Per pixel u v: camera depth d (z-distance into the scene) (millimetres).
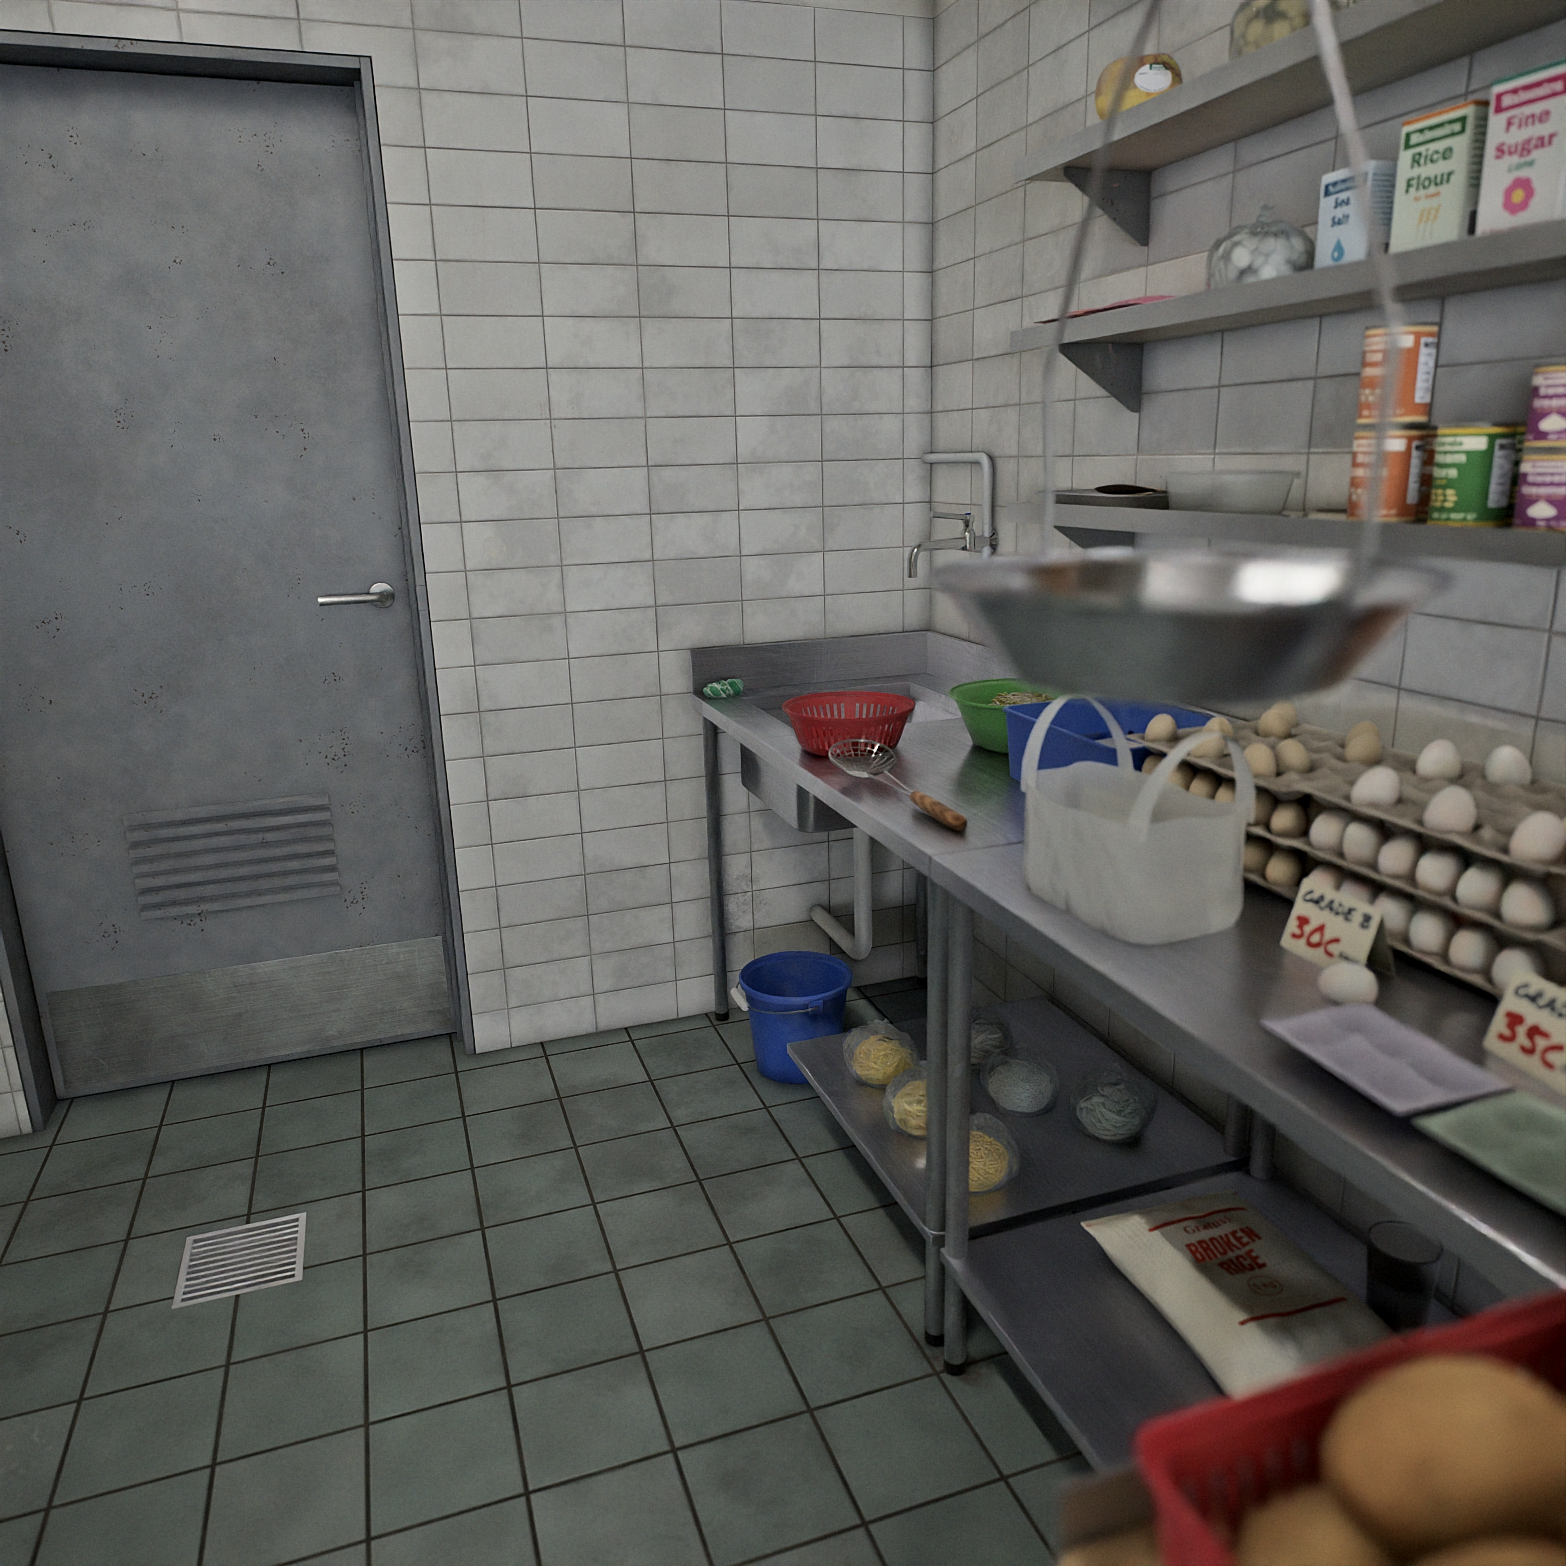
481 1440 1667
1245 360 1767
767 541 2686
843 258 2588
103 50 2081
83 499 2324
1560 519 1161
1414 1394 438
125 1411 1736
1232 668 562
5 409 2247
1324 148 1585
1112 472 2108
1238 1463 469
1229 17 1721
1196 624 543
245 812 2554
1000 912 1414
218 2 2115
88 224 2220
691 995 2900
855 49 2491
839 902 2973
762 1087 2576
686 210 2458
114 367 2288
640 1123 2450
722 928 2824
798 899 2933
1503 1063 1019
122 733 2447
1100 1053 2274
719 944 2830
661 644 2663
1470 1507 408
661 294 2482
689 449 2579
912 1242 2059
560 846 2700
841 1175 2255
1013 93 2271
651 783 2735
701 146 2438
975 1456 1618
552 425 2474
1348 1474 430
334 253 2363
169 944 2577
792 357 2604
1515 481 1295
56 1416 1730
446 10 2232
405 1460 1637
